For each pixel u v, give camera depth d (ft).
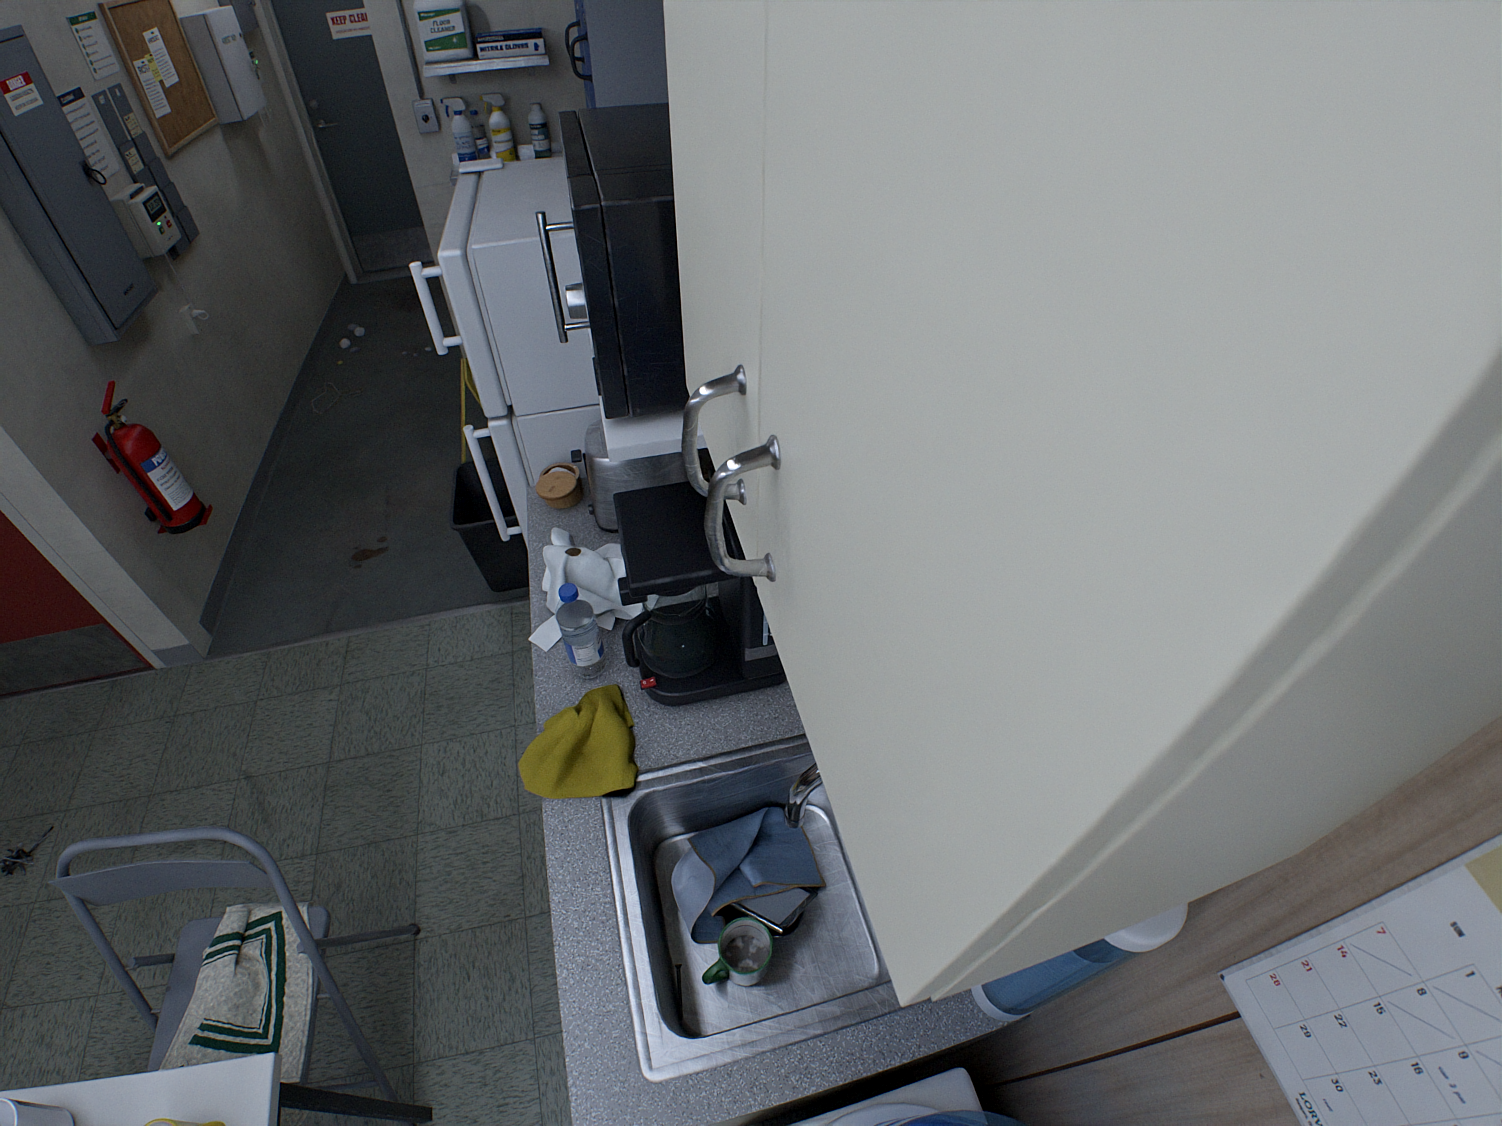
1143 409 0.390
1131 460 0.409
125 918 5.359
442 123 8.160
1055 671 0.534
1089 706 0.496
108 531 6.050
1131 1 0.322
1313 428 0.285
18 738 6.500
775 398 1.251
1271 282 0.290
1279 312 0.290
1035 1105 2.770
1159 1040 1.886
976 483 0.605
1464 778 0.978
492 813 6.297
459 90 7.942
